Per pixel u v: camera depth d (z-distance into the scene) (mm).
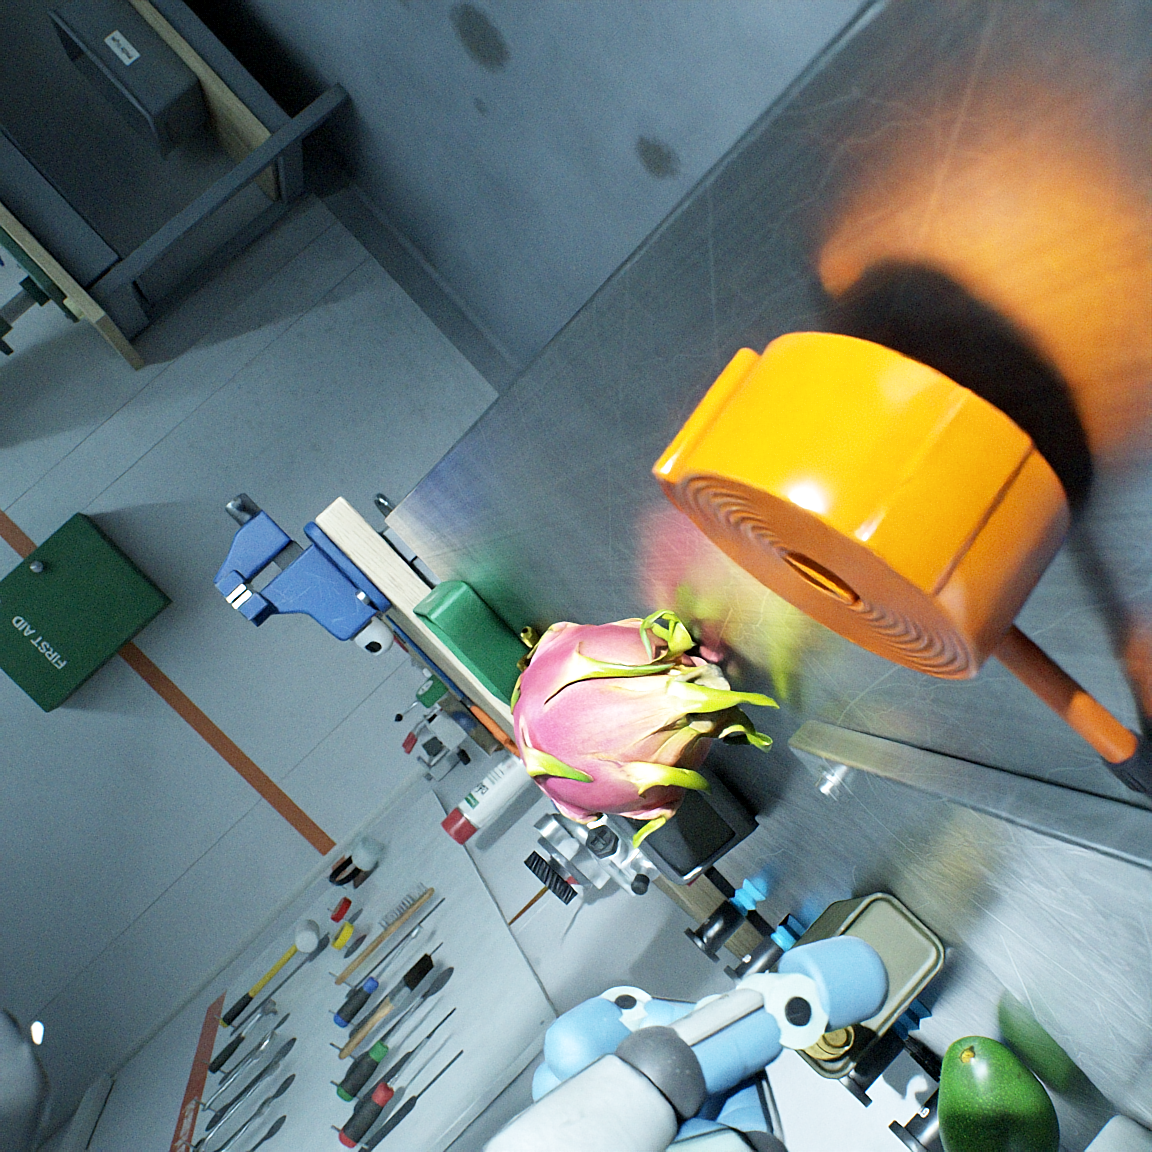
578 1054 222
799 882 663
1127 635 161
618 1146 182
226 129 3070
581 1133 183
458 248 3124
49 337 3220
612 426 279
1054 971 293
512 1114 1362
